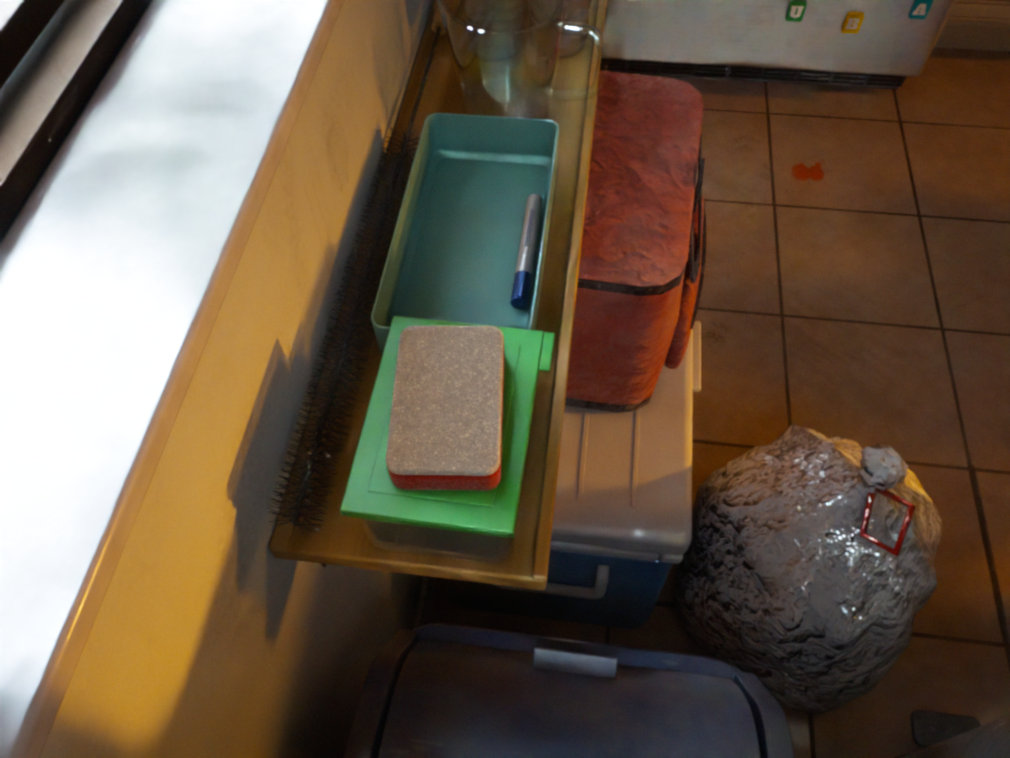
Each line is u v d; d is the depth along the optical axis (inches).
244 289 19.51
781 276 65.10
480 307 26.82
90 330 15.79
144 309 16.04
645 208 34.93
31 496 13.86
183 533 17.58
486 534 19.84
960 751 33.41
